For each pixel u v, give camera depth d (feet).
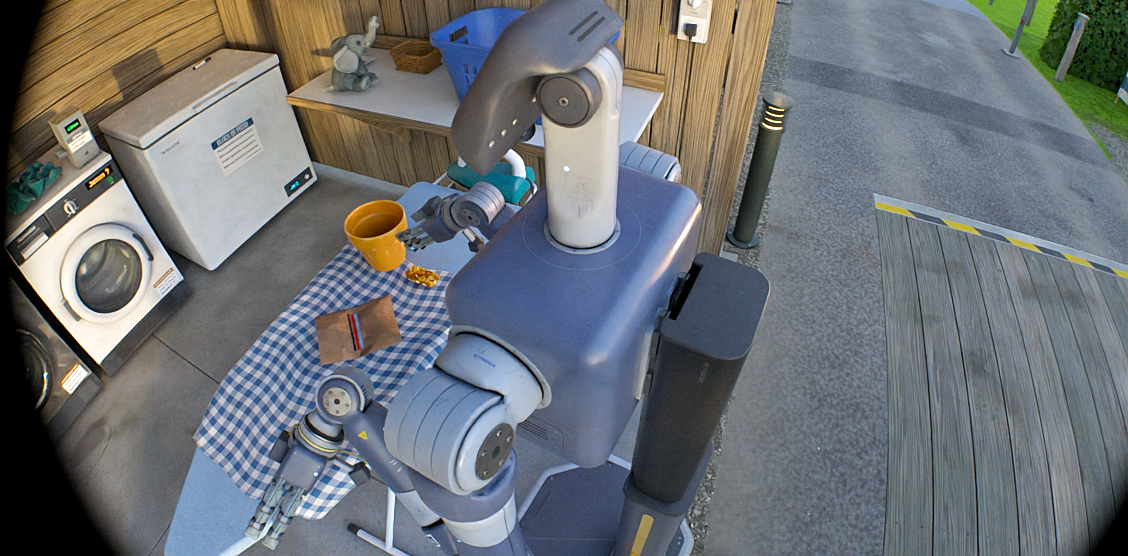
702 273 1.777
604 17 1.371
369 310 3.415
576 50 1.197
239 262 7.589
